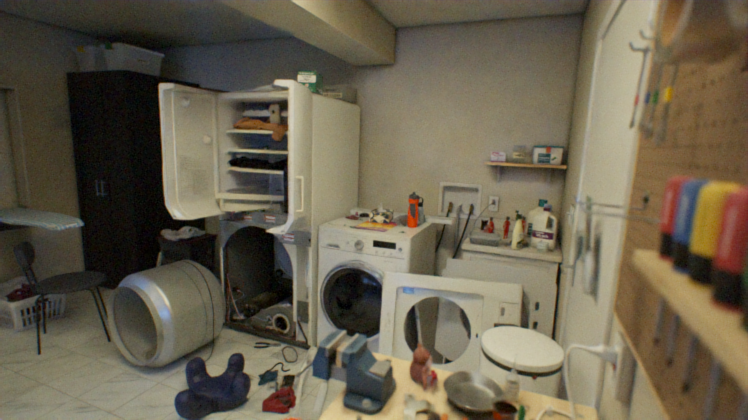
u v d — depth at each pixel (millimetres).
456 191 3239
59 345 2812
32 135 3370
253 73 3733
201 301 2582
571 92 2740
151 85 3510
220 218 2997
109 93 3391
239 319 3135
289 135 2148
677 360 477
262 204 3066
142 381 2435
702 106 482
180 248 3429
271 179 3458
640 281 661
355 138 3186
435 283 2366
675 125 571
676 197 425
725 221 299
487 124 2985
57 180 3580
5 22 3129
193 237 3523
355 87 3354
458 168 3117
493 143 2988
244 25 3235
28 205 3261
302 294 2892
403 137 3254
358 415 820
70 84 3559
